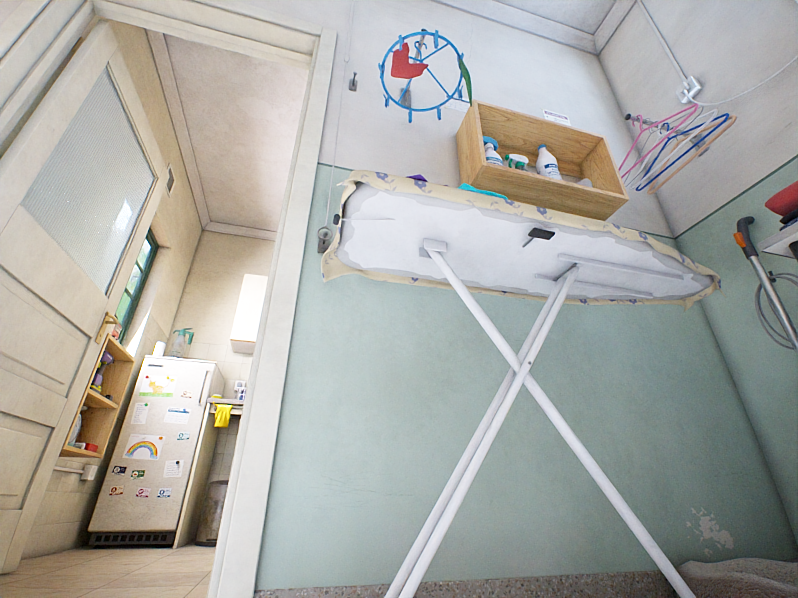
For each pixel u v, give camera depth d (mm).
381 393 1019
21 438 1384
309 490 870
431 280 1170
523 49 2142
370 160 1408
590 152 1669
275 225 3969
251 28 1629
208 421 2703
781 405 1243
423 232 949
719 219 1518
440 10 2090
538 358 1206
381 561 844
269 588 771
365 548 847
